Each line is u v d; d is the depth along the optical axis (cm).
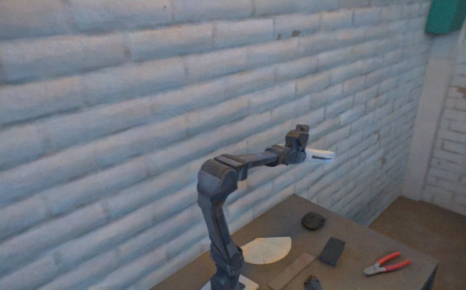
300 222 127.1
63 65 70.8
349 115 174.5
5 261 74.0
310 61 135.1
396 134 236.0
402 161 265.0
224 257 86.8
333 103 159.7
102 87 78.1
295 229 123.4
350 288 97.6
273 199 145.2
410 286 97.6
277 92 125.6
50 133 73.2
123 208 91.8
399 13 182.0
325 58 142.6
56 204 78.3
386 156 234.2
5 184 69.5
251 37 107.9
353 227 123.3
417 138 263.0
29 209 74.3
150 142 91.6
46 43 67.6
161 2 82.5
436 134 256.1
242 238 119.7
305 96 141.1
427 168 267.0
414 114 252.1
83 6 70.3
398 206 273.8
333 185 185.5
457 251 224.8
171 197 103.3
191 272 105.7
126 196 91.3
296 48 126.9
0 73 64.0
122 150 86.3
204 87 99.8
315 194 173.9
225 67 103.5
